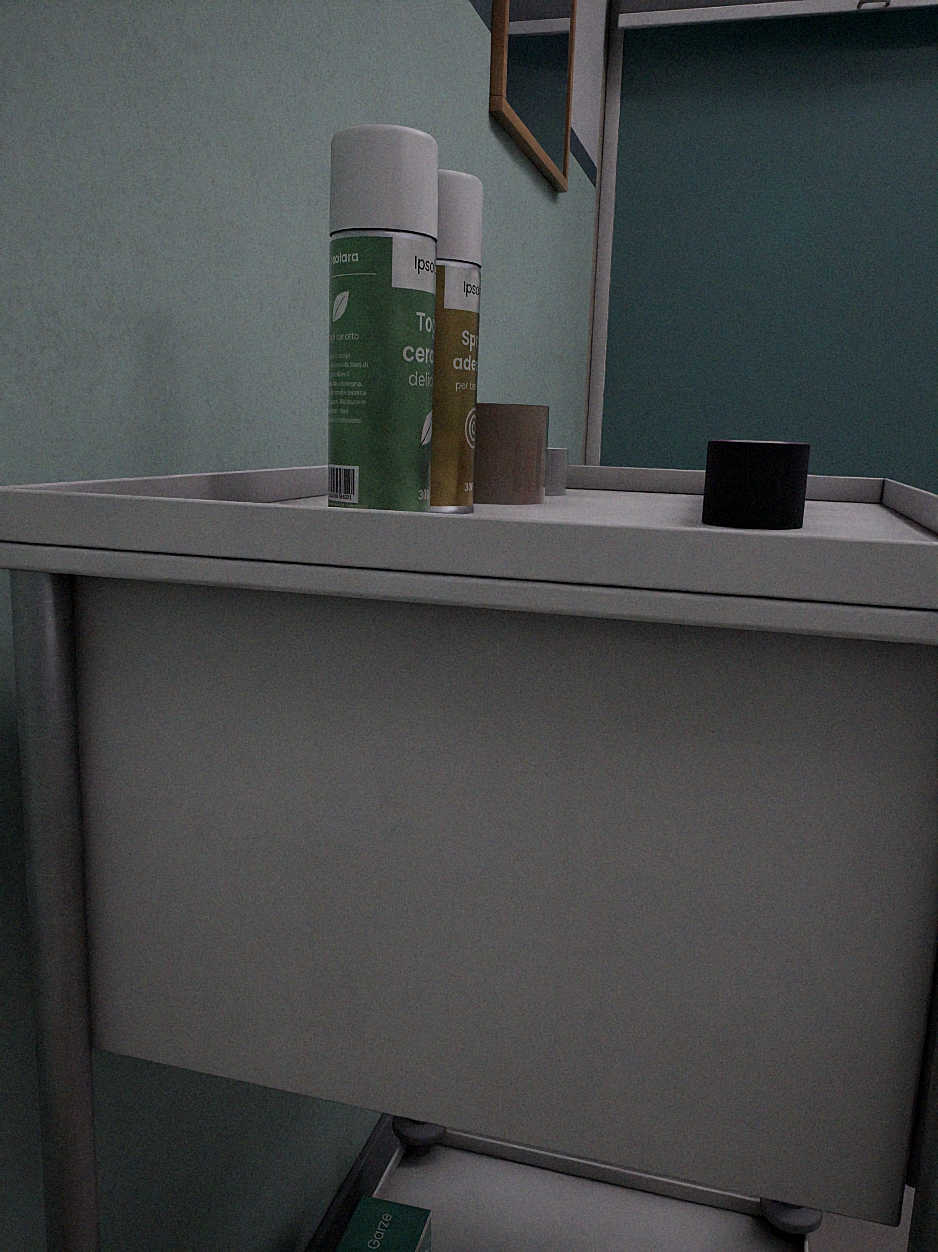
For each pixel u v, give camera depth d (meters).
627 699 0.389
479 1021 0.431
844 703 0.367
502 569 0.368
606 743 0.394
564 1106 0.428
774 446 0.591
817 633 0.343
